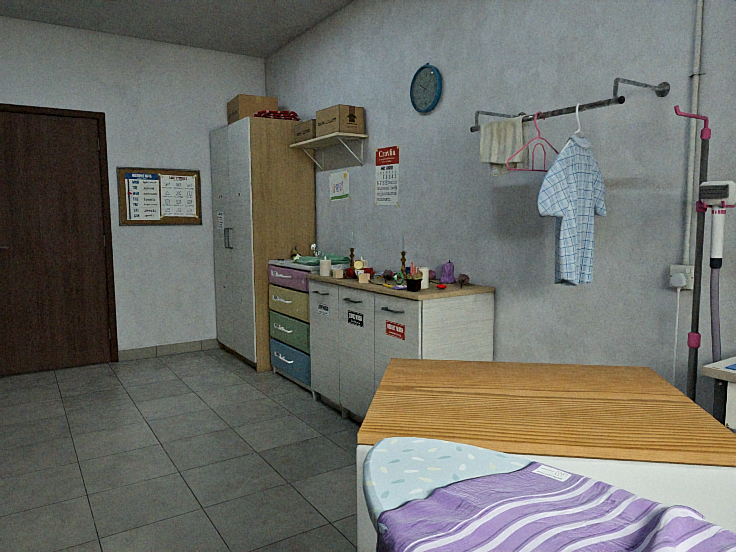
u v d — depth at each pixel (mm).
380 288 2841
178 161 4856
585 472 1039
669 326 2109
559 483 709
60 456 2834
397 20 3431
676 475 1013
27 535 2127
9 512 2295
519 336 2749
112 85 4520
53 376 4282
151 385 4033
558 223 2003
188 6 3921
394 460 781
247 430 3165
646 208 2156
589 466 1036
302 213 4439
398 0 3409
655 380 1469
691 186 1992
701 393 2024
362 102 3826
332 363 3369
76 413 3461
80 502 2372
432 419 1200
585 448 1054
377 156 3708
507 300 2802
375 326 2933
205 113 4949
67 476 2613
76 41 4354
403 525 609
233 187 4487
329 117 3767
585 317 2420
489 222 2874
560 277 2027
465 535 594
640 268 2192
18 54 4154
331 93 4181
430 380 1484
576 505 654
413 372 1560
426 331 2630
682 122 2021
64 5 3887
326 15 4114
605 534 595
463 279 2913
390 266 3663
